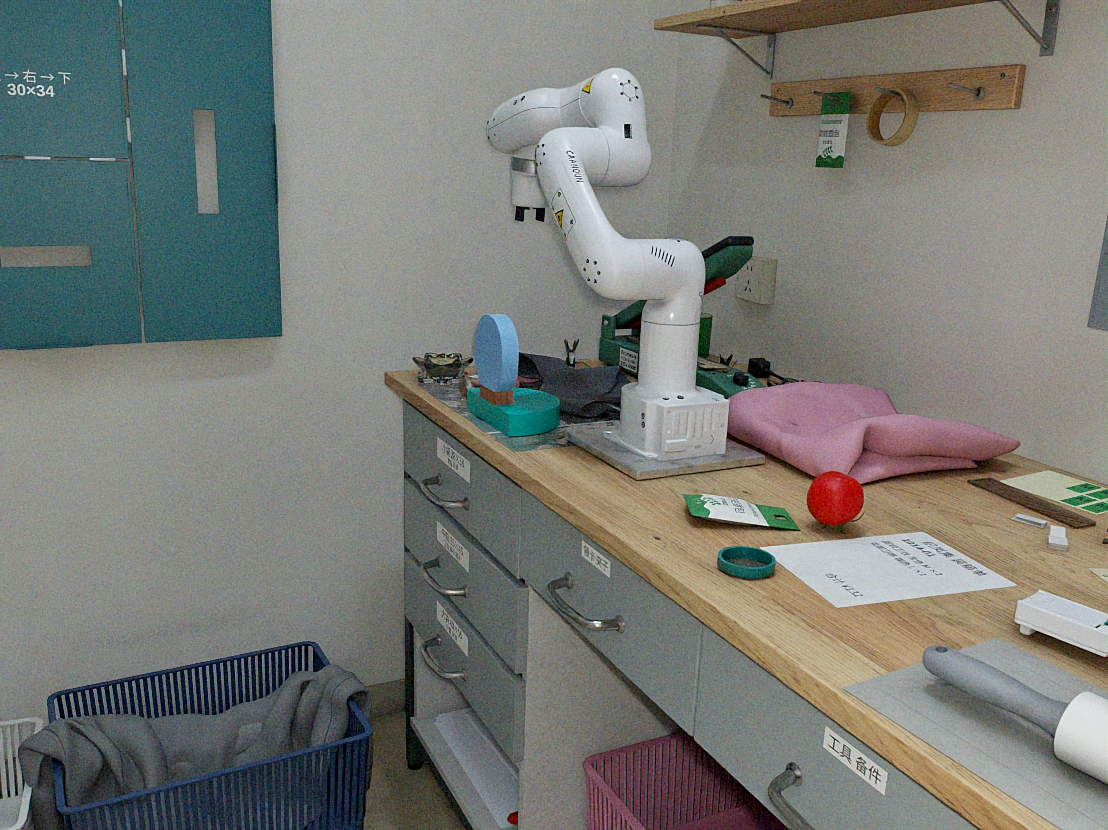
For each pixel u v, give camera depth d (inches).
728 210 78.34
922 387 61.67
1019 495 47.95
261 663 77.83
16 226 62.87
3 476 67.53
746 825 65.16
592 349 86.41
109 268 66.00
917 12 59.34
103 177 64.45
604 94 52.56
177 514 73.67
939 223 59.31
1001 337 55.98
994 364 56.58
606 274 47.71
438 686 76.48
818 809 31.80
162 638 75.55
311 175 71.81
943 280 59.42
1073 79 50.48
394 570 83.14
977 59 55.74
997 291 55.96
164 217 66.76
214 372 72.26
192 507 74.05
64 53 61.65
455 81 74.85
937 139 58.87
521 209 62.39
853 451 48.01
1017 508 46.43
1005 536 42.72
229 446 74.15
